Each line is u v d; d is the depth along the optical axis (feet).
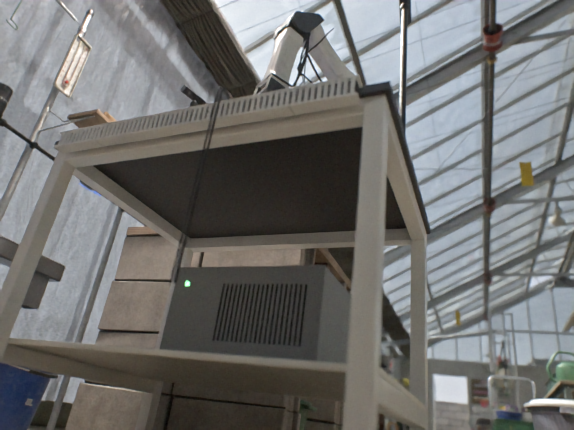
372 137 2.543
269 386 3.370
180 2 8.624
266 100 2.848
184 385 4.683
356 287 2.177
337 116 2.716
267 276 2.908
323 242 4.476
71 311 6.121
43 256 5.242
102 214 6.739
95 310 6.514
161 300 5.308
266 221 4.488
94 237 6.569
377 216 2.306
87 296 6.430
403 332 30.686
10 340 3.133
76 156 3.610
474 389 35.123
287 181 3.721
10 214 5.377
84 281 6.357
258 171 3.640
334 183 3.648
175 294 3.136
